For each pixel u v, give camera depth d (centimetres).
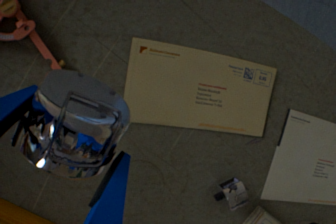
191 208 47.6
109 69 35.0
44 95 10.4
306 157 53.0
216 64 40.1
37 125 10.8
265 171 50.7
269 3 116.5
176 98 39.8
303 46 44.5
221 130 44.4
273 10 40.2
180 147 43.0
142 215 44.6
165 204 45.5
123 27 33.6
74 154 11.6
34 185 36.3
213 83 41.1
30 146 11.3
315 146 52.9
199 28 37.4
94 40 32.8
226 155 46.5
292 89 46.7
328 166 56.2
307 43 44.5
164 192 44.7
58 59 31.9
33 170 35.6
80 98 11.8
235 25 39.0
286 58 44.1
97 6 31.3
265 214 50.6
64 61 32.3
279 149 49.9
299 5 122.0
